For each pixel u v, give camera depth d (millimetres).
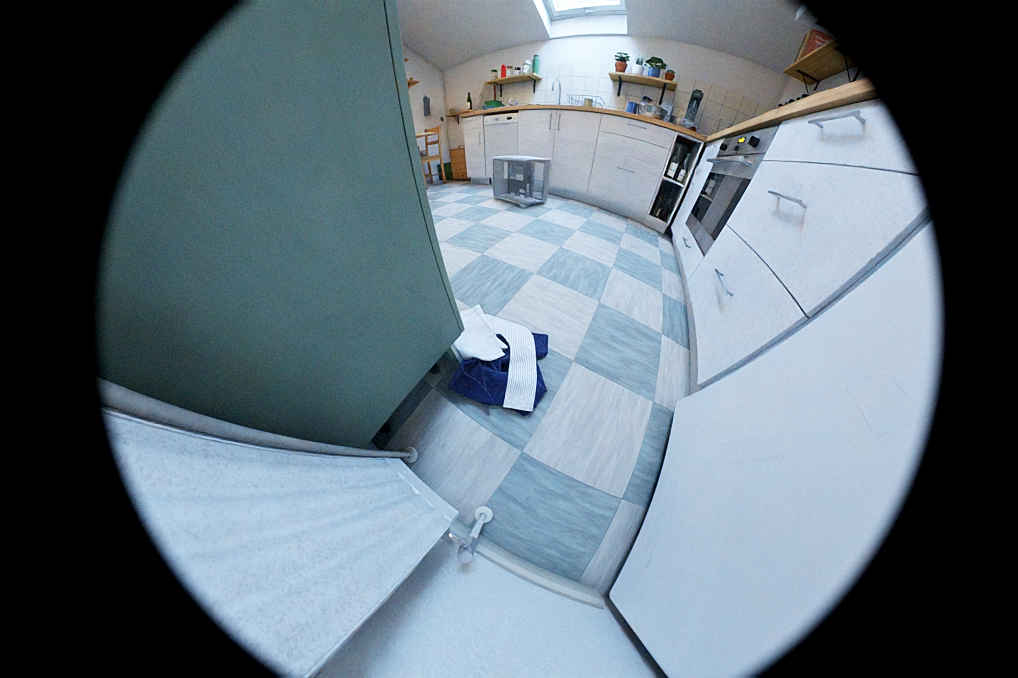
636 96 832
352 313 198
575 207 1449
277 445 83
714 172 522
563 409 467
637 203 1257
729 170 389
